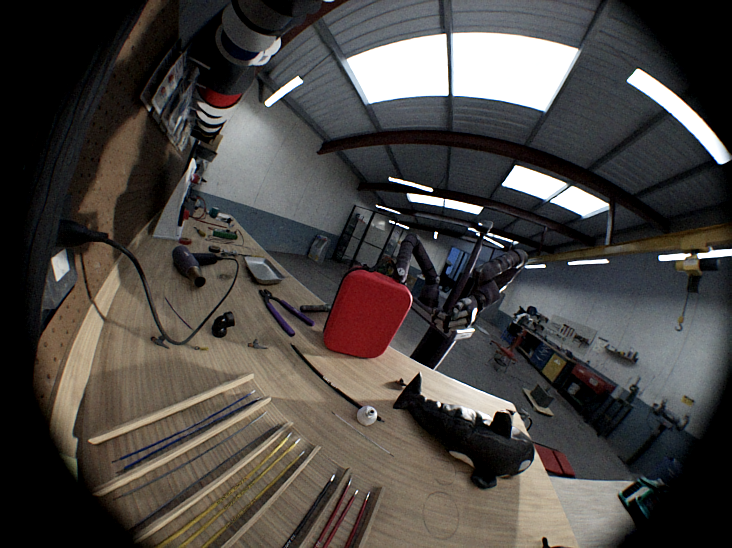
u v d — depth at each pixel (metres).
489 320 7.484
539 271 4.979
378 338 0.394
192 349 0.140
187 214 0.369
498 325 6.885
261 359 0.233
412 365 0.449
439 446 0.172
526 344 3.692
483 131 1.693
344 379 0.298
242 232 0.946
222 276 0.383
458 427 0.173
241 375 0.173
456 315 0.274
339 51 0.790
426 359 1.048
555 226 2.749
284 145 2.330
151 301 0.074
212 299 0.274
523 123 1.133
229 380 0.149
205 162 1.226
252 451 0.071
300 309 0.479
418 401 0.258
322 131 2.643
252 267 0.546
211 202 1.646
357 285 0.342
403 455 0.149
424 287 1.058
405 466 0.128
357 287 0.343
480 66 0.672
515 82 0.643
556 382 1.698
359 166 4.273
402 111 1.868
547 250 4.378
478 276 0.387
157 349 0.083
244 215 2.388
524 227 4.313
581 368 1.231
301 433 0.139
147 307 0.106
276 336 0.320
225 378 0.147
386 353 0.470
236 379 0.147
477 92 1.055
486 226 0.815
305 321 0.436
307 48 0.705
